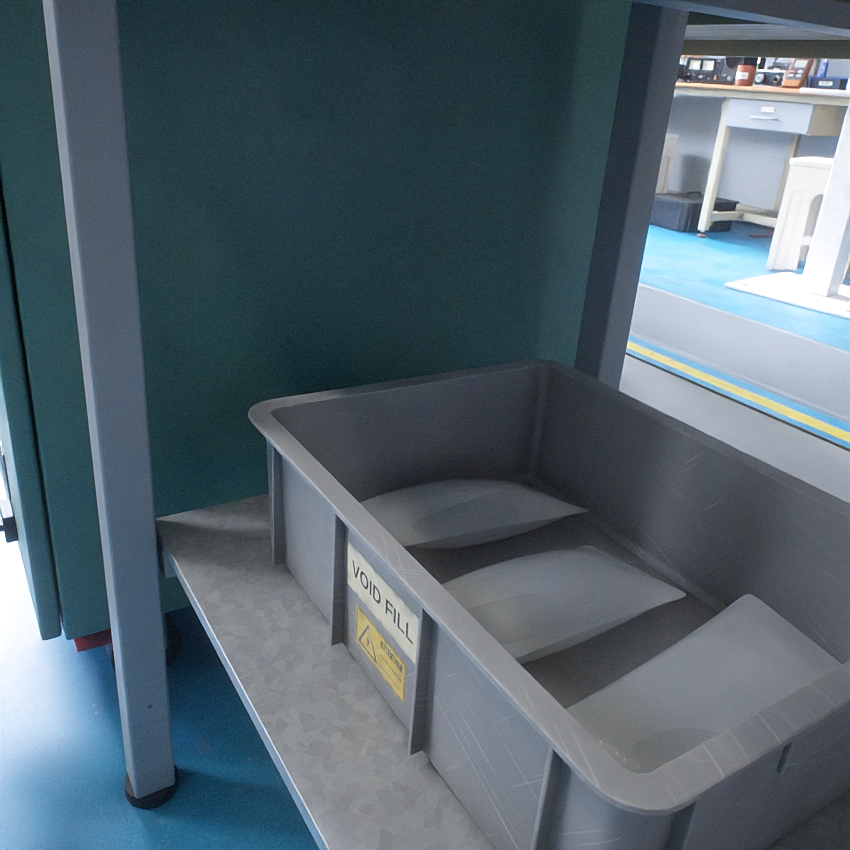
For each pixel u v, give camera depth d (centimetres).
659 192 431.5
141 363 54.8
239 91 63.0
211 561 58.8
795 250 310.7
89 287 51.0
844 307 263.5
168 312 66.6
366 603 46.1
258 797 72.3
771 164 419.2
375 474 64.3
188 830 68.6
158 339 67.0
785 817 38.7
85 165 48.2
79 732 77.6
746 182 433.5
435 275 80.1
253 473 77.2
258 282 70.0
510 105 77.2
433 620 39.2
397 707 45.0
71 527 69.2
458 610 36.7
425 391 64.0
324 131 68.0
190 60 60.2
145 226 63.0
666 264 315.7
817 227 273.5
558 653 51.5
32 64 54.8
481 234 81.2
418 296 79.9
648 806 27.4
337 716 45.6
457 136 75.3
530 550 62.7
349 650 50.0
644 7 69.3
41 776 72.6
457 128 75.0
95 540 70.9
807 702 32.7
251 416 55.2
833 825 41.2
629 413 62.7
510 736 34.8
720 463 55.8
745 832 36.3
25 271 59.5
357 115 69.1
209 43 60.4
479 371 67.2
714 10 36.1
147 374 67.7
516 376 69.0
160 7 57.7
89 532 70.3
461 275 81.8
